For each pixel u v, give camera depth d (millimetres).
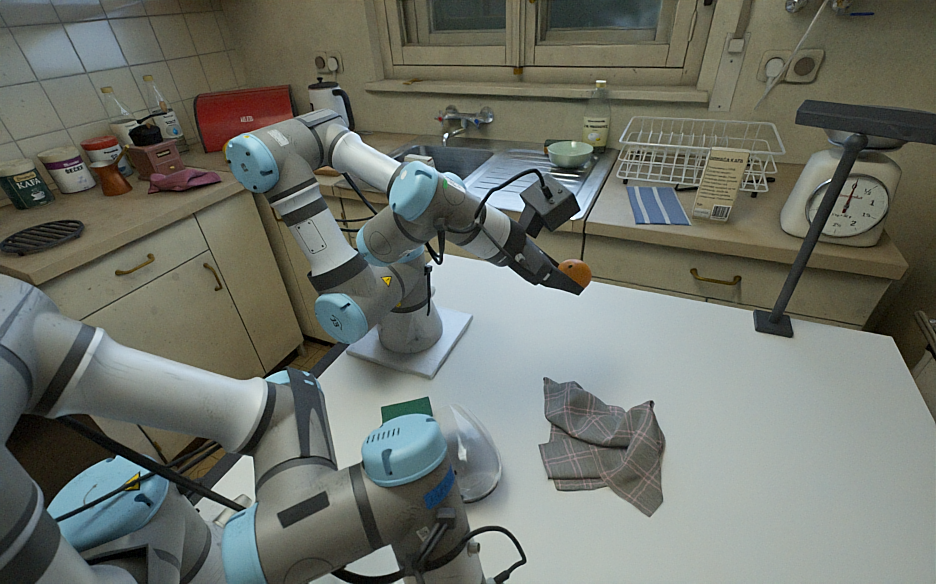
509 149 1592
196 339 1486
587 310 912
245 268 1608
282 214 608
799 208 956
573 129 1566
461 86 1610
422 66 1731
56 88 1453
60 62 1449
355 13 1666
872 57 1149
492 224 509
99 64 1545
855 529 532
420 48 1696
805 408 681
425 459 306
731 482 589
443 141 1543
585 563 517
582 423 657
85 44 1498
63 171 1408
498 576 379
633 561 516
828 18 1143
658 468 594
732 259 1024
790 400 695
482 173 1415
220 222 1478
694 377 745
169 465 400
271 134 568
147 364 307
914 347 1279
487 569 517
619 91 1404
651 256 1103
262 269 1681
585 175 1356
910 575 489
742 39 1222
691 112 1387
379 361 804
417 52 1709
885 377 724
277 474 320
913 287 1347
